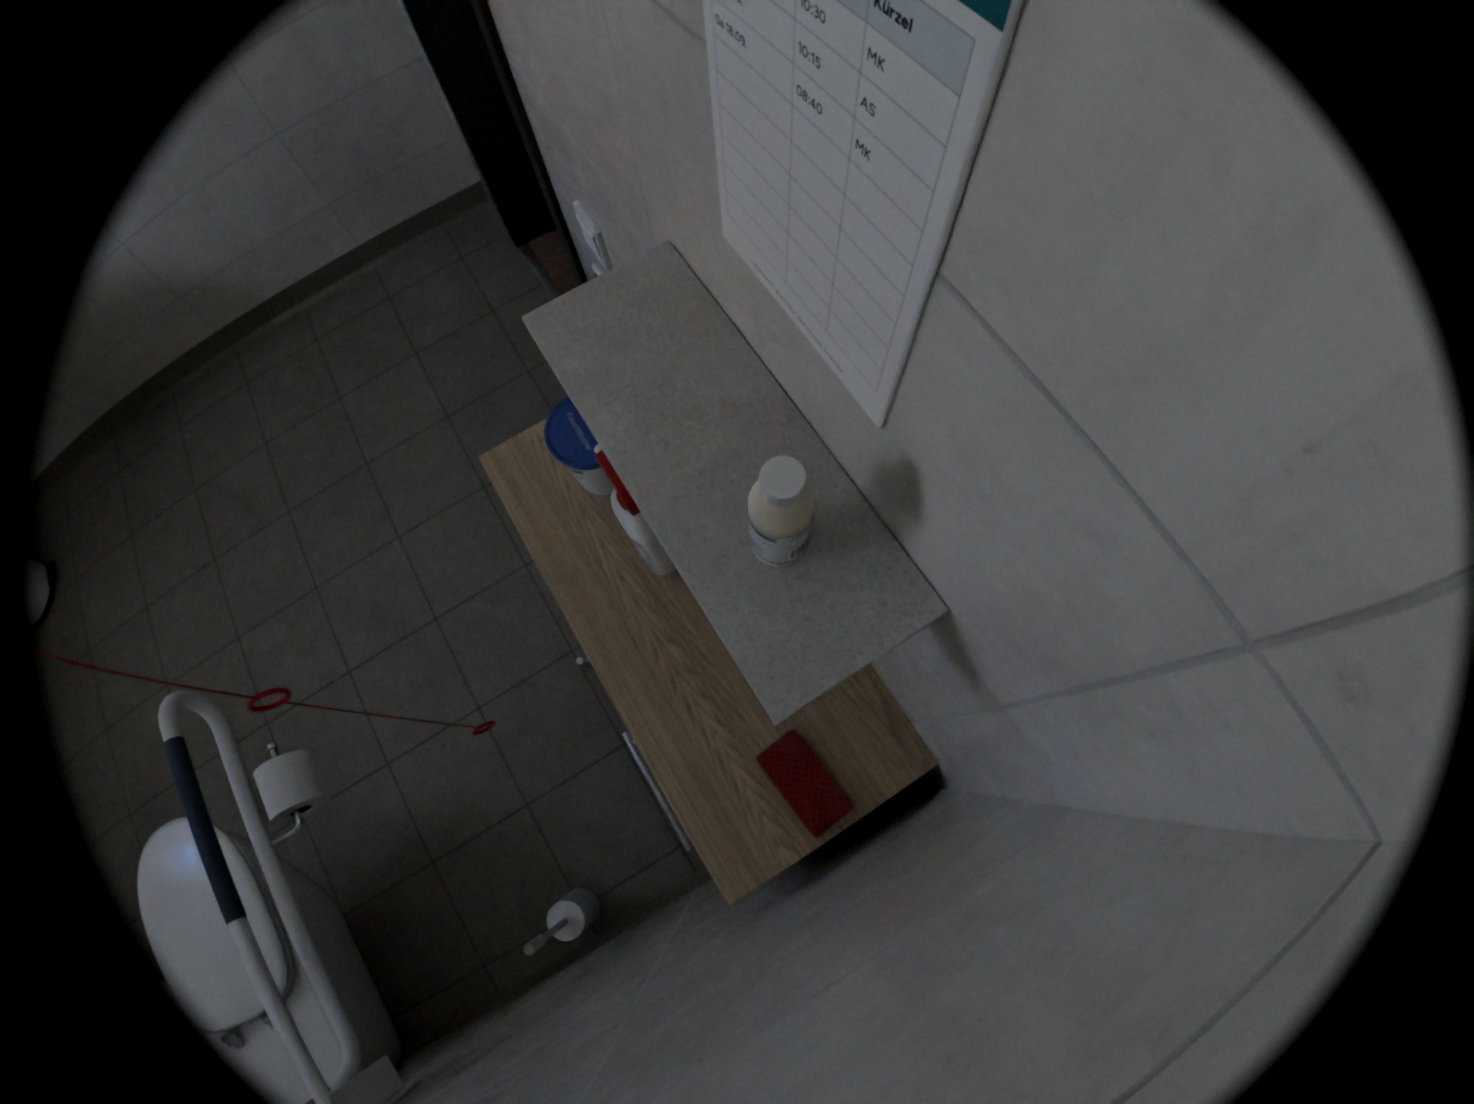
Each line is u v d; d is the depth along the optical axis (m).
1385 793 0.200
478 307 2.126
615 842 1.607
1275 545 0.204
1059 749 0.464
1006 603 0.417
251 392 2.062
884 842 0.799
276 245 1.926
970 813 0.679
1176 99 0.152
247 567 1.864
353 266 2.165
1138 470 0.248
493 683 1.738
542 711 1.712
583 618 0.906
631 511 0.703
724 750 0.846
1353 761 0.212
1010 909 0.402
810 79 0.283
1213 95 0.142
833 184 0.319
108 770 1.674
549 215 2.148
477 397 2.016
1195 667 0.277
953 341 0.314
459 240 2.226
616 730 1.692
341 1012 0.940
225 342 2.083
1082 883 0.371
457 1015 1.481
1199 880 0.289
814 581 0.520
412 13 1.374
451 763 1.675
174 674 1.765
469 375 2.043
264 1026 1.077
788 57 0.286
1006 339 0.278
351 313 2.145
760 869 0.800
